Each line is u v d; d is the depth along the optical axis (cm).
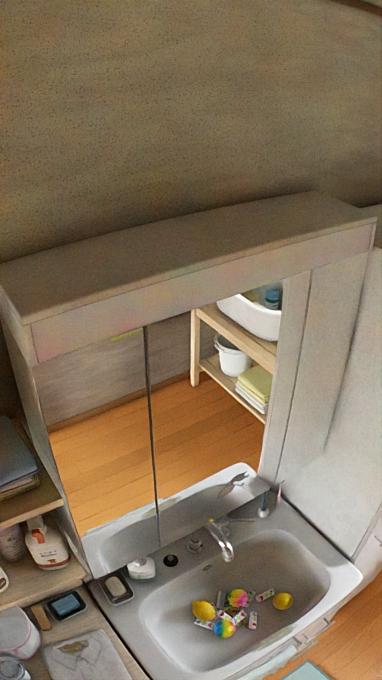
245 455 111.3
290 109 92.6
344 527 138.7
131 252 76.9
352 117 103.7
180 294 75.2
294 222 88.7
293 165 101.0
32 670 104.6
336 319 105.4
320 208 96.4
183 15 69.2
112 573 136.0
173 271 71.8
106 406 78.9
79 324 67.4
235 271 79.5
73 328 67.2
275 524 153.5
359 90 100.5
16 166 68.9
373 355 110.3
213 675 106.9
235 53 78.8
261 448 114.0
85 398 75.5
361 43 93.0
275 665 113.2
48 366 68.6
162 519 105.7
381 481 119.0
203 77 78.3
